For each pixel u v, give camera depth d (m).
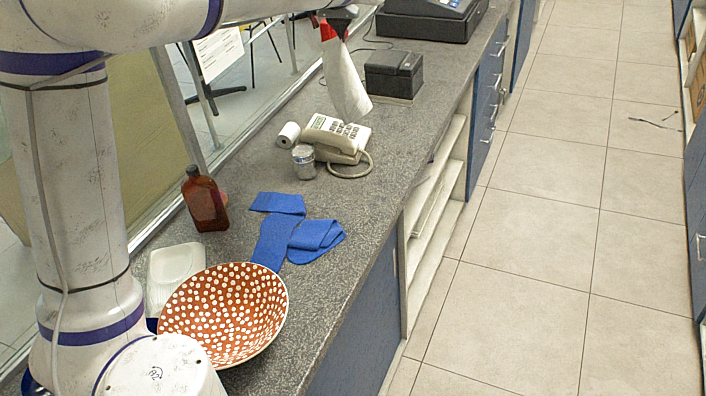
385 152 1.615
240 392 1.027
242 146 1.709
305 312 1.165
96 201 0.713
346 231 1.356
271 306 1.110
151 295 1.209
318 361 1.085
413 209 1.859
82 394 0.786
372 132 1.709
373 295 1.550
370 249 1.299
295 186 1.522
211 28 0.652
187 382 0.737
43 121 0.639
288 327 1.137
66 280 0.736
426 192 1.925
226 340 1.098
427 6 2.129
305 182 1.533
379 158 1.593
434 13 2.136
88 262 0.736
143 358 0.774
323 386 1.243
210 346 1.082
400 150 1.617
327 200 1.460
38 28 0.580
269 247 1.327
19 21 0.586
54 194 0.680
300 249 1.315
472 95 2.250
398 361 1.974
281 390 1.022
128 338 0.816
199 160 1.517
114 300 0.788
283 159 1.634
